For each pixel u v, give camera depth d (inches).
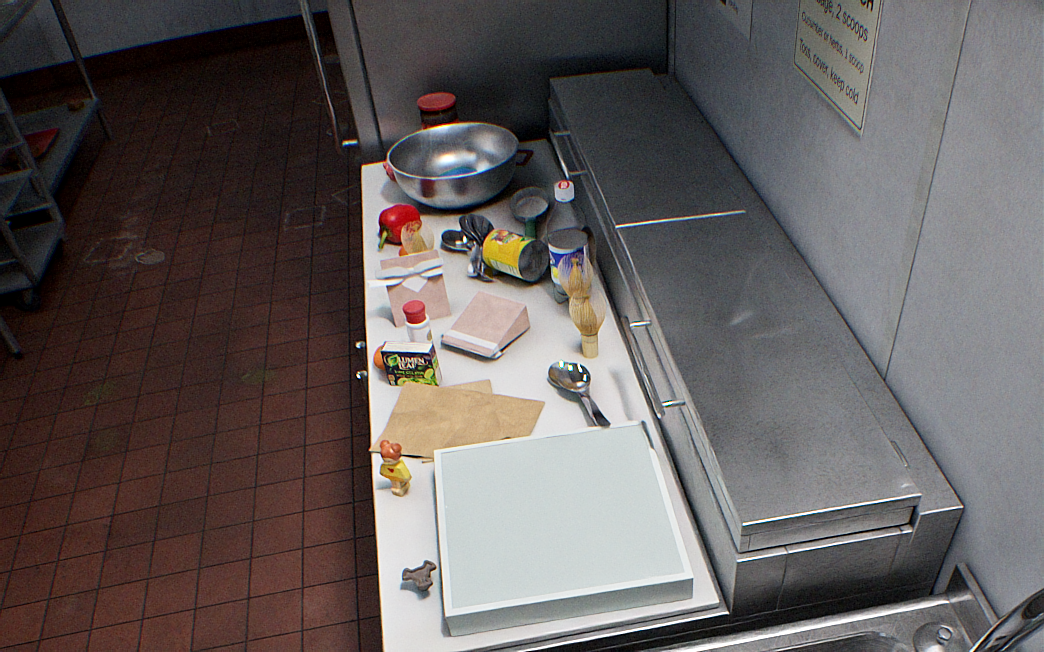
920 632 43.89
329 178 150.67
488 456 49.91
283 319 123.99
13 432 111.75
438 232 68.57
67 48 185.74
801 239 56.18
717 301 52.02
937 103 36.71
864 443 44.33
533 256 61.39
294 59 190.47
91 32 184.52
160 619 91.68
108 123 165.94
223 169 155.81
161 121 172.97
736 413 45.85
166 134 168.34
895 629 44.37
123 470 105.98
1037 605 22.10
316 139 161.39
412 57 72.05
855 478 42.84
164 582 94.75
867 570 45.37
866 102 43.06
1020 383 36.04
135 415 112.38
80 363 120.31
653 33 74.64
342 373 115.64
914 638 43.78
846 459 43.65
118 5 181.55
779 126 55.31
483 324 58.31
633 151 64.47
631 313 56.75
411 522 49.48
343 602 92.32
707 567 47.71
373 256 66.75
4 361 121.99
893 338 46.43
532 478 48.75
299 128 165.19
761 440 44.57
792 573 44.20
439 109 70.78
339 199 145.51
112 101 183.21
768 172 59.18
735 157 65.17
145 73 193.02
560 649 45.19
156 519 100.60
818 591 45.96
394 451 48.22
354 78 72.45
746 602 45.37
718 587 46.89
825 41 45.72
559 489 48.19
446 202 68.06
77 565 96.74
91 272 135.77
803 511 41.59
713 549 46.91
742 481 42.85
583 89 72.19
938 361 42.46
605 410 54.74
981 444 40.21
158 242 140.22
